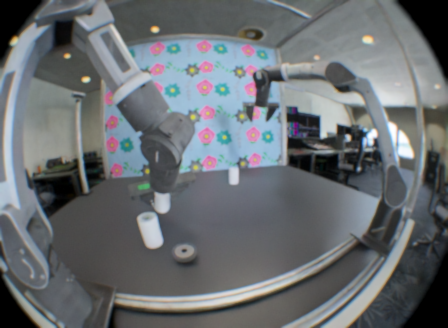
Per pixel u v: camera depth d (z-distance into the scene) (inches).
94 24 2.58
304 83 167.48
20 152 2.04
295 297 6.12
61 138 98.12
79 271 6.40
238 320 5.25
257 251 11.19
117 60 4.32
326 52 78.97
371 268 4.99
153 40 29.20
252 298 6.52
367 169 144.82
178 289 7.53
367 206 14.15
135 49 29.31
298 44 80.04
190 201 21.83
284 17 52.53
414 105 70.51
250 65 37.10
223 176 34.65
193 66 34.29
